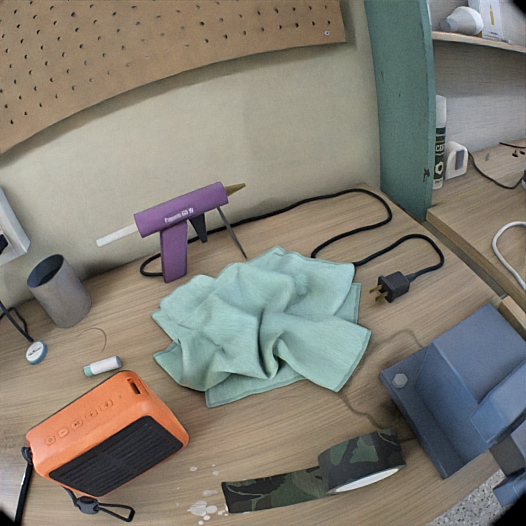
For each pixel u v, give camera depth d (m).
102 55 0.316
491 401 0.130
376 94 0.476
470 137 0.579
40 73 0.296
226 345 0.342
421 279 0.369
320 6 0.352
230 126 0.449
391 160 0.519
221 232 0.530
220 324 0.339
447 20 0.347
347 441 0.192
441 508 0.165
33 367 0.368
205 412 0.295
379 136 0.524
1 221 0.374
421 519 0.164
